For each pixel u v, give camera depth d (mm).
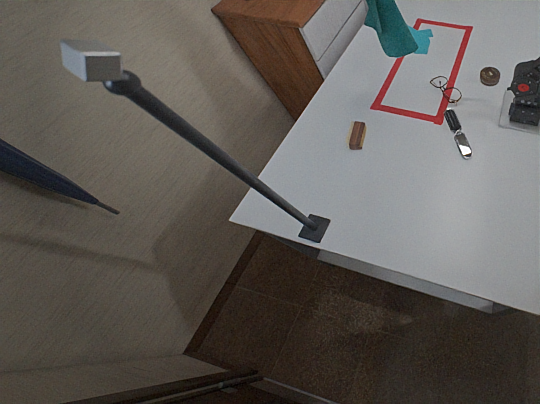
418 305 1289
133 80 305
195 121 1016
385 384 1137
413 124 948
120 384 777
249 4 1002
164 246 992
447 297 1111
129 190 860
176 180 990
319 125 949
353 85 1051
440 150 890
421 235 744
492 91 1029
